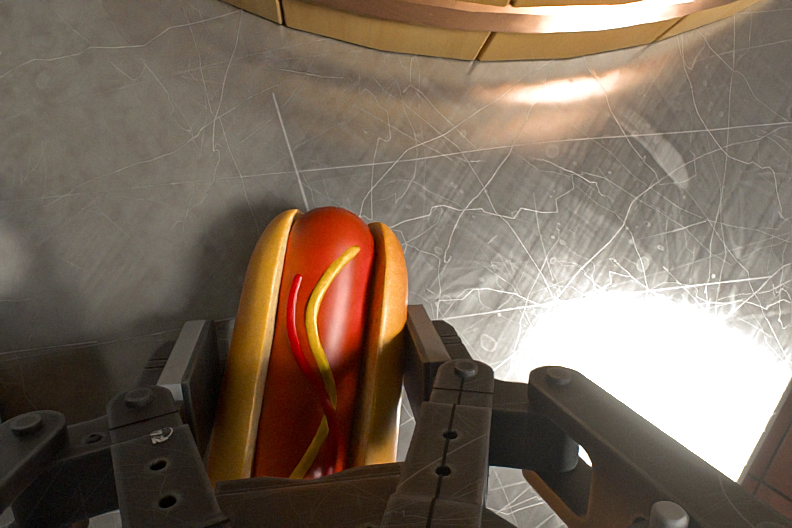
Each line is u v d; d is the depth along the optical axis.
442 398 0.113
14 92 0.164
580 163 0.183
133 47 0.168
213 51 0.171
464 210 0.177
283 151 0.172
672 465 0.093
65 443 0.107
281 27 0.174
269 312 0.139
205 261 0.167
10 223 0.162
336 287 0.141
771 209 0.190
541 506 0.176
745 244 0.188
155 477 0.084
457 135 0.178
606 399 0.112
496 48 0.171
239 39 0.172
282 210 0.171
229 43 0.171
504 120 0.180
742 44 0.191
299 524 0.083
